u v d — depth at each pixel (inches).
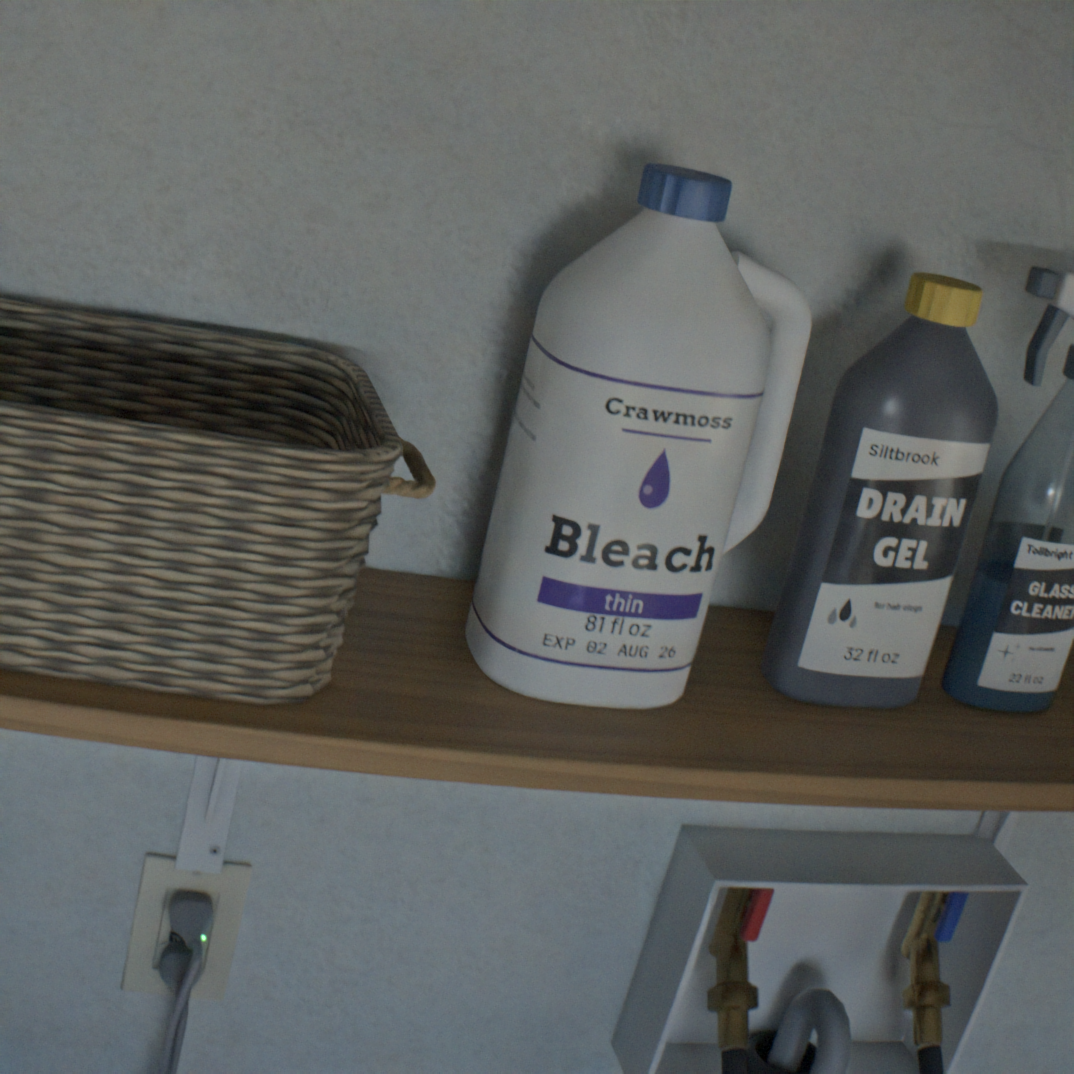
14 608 32.45
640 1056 42.54
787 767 33.64
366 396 36.48
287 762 32.29
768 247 41.43
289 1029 43.88
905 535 36.39
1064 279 36.58
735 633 40.89
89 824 42.37
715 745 34.32
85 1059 43.56
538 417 35.48
